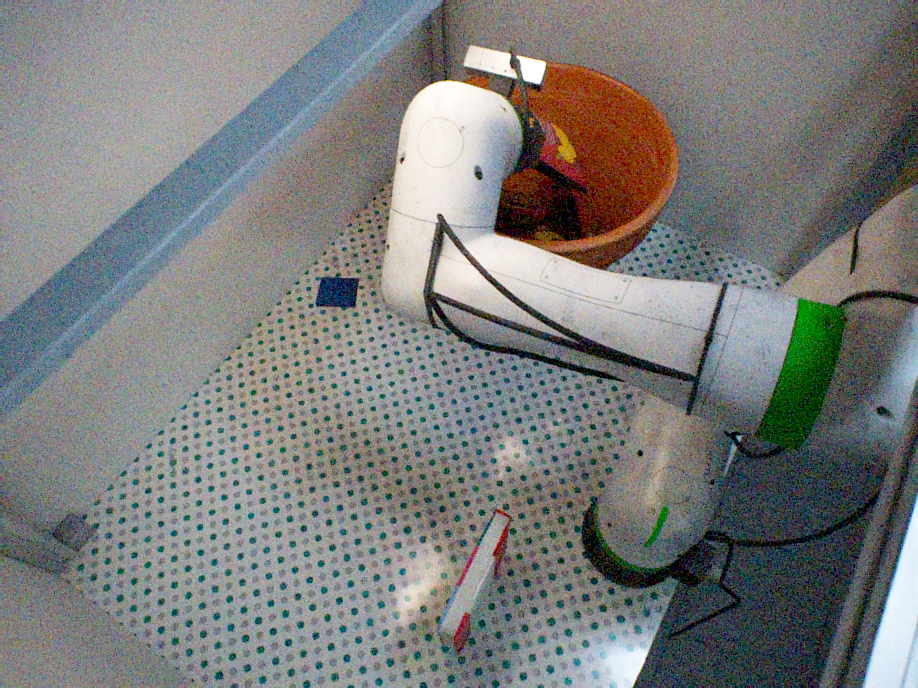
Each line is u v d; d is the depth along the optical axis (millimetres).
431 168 600
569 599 1016
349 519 1081
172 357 1098
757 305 539
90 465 1048
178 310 1058
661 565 936
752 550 1802
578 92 1131
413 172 610
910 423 361
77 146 777
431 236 619
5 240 754
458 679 963
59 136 753
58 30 699
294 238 1244
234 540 1066
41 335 342
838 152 1066
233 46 909
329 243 1361
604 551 992
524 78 736
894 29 896
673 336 550
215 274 1095
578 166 943
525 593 1021
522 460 1128
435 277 627
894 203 617
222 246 1078
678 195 1307
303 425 1165
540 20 1179
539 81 733
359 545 1060
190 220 382
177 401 1164
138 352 1023
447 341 1248
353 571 1040
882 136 1010
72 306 351
